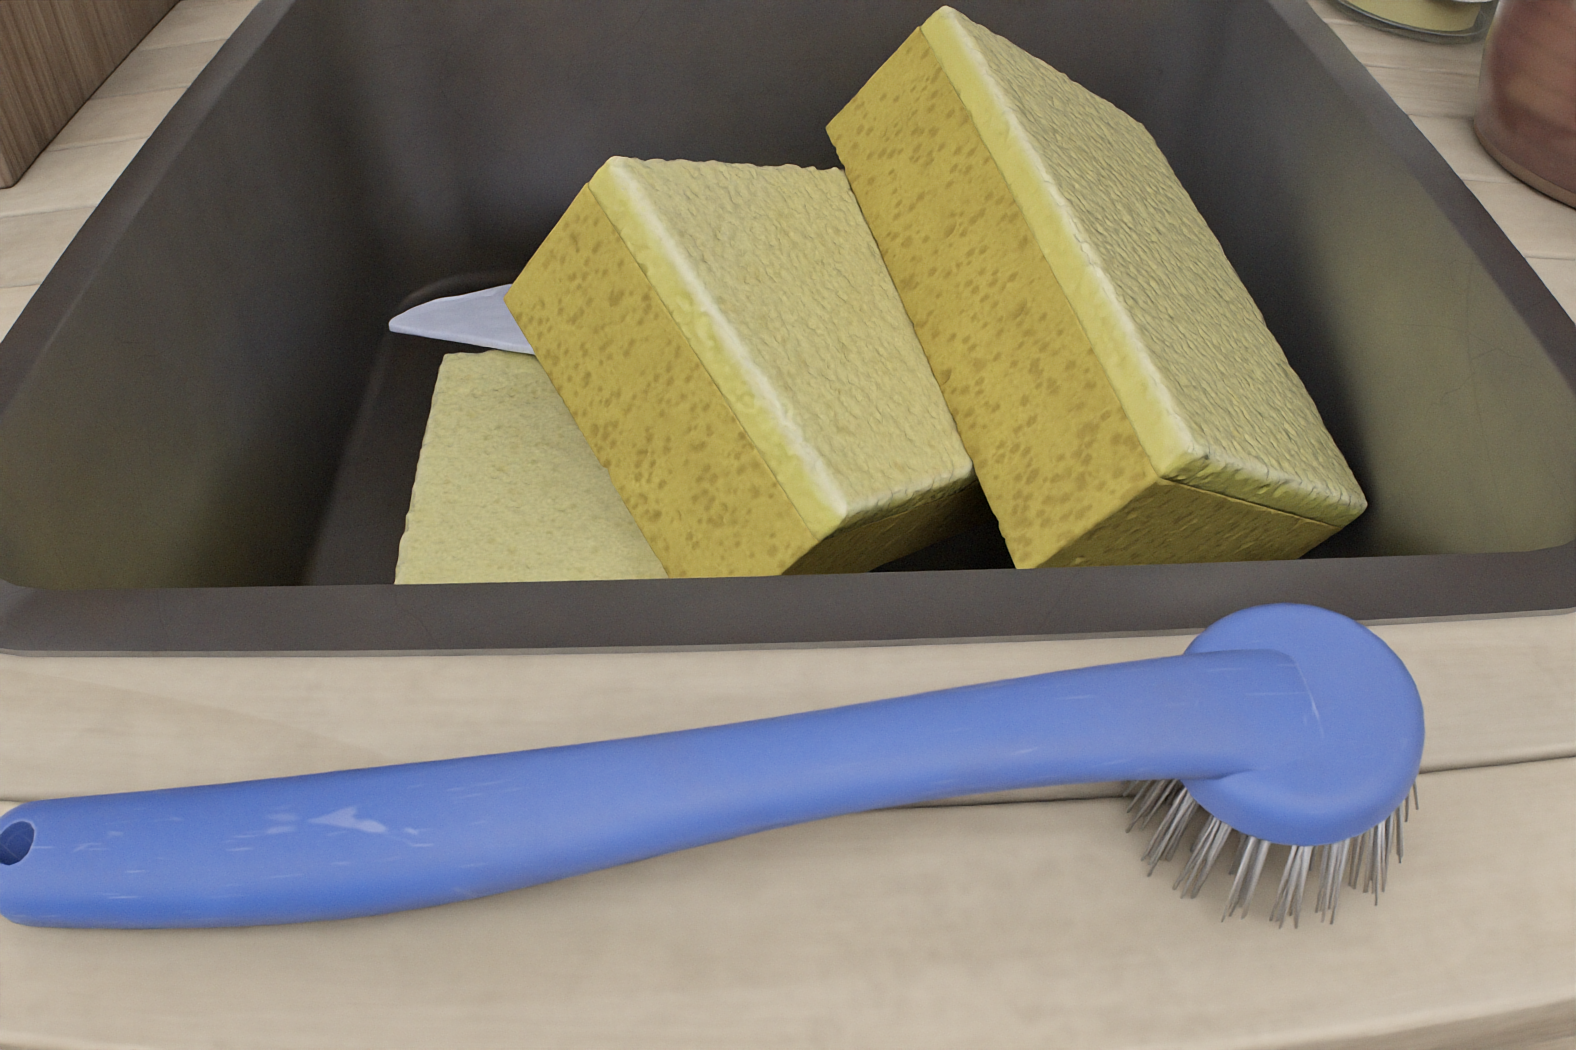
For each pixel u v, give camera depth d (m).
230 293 0.415
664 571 0.389
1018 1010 0.179
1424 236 0.355
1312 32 0.438
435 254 0.604
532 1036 0.176
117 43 0.432
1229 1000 0.179
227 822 0.181
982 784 0.170
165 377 0.366
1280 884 0.193
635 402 0.349
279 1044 0.173
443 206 0.589
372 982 0.181
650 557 0.394
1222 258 0.434
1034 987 0.182
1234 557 0.389
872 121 0.414
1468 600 0.234
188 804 0.184
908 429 0.354
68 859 0.178
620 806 0.172
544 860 0.173
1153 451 0.318
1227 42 0.505
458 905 0.192
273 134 0.451
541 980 0.183
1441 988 0.178
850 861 0.198
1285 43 0.447
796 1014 0.179
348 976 0.182
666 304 0.334
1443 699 0.219
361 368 0.549
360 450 0.529
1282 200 0.460
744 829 0.173
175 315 0.373
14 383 0.287
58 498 0.303
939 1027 0.178
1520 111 0.347
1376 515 0.391
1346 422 0.413
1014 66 0.400
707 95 0.557
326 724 0.217
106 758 0.210
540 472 0.422
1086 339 0.338
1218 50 0.514
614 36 0.535
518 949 0.186
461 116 0.558
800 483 0.319
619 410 0.353
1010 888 0.194
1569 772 0.206
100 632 0.229
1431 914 0.187
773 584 0.238
